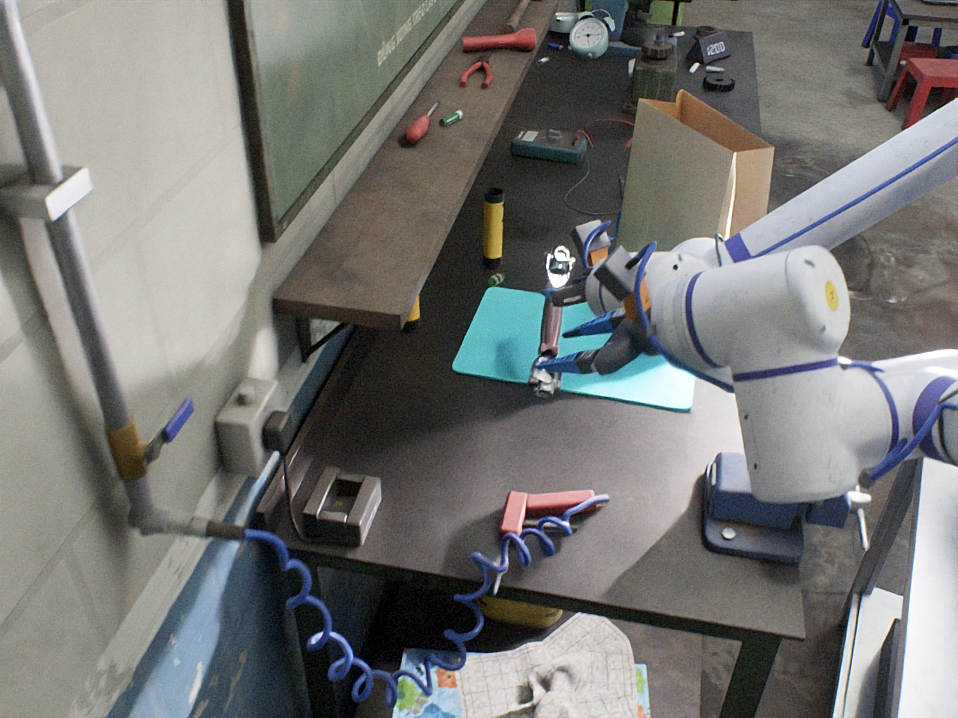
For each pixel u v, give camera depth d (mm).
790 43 5646
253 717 1303
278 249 1157
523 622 1897
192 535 851
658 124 1489
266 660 1324
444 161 1480
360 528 1188
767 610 1139
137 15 780
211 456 1047
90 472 807
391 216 1329
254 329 1118
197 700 1102
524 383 1487
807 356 839
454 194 1388
